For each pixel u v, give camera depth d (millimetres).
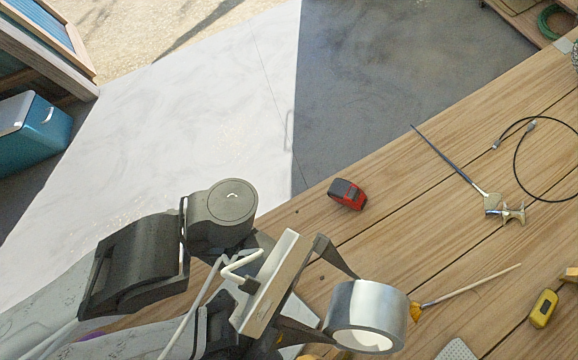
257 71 2265
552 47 1129
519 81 1046
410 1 2660
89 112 2085
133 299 319
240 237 364
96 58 2450
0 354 304
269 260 332
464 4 2593
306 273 707
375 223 785
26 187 1751
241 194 371
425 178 855
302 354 607
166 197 1667
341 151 1830
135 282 316
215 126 1971
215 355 514
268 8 2730
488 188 827
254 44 2448
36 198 1703
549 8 2247
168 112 2056
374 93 2091
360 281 427
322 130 1927
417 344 609
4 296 1413
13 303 1392
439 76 2150
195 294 684
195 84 2210
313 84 2164
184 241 336
